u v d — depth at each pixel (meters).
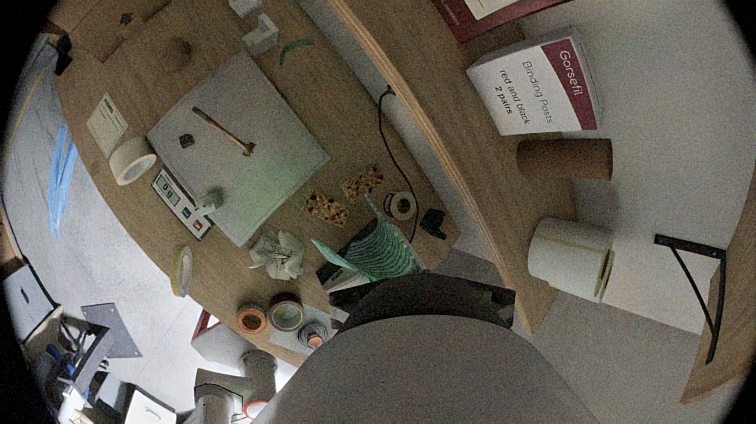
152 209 0.367
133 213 0.337
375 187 0.618
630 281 0.334
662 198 0.194
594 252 0.193
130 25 0.195
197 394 0.327
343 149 0.594
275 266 0.523
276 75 0.476
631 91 0.161
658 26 0.073
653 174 0.193
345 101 0.575
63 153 0.407
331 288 0.493
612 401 0.252
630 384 0.245
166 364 0.958
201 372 0.398
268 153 0.454
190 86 0.372
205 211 0.343
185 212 0.391
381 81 0.534
